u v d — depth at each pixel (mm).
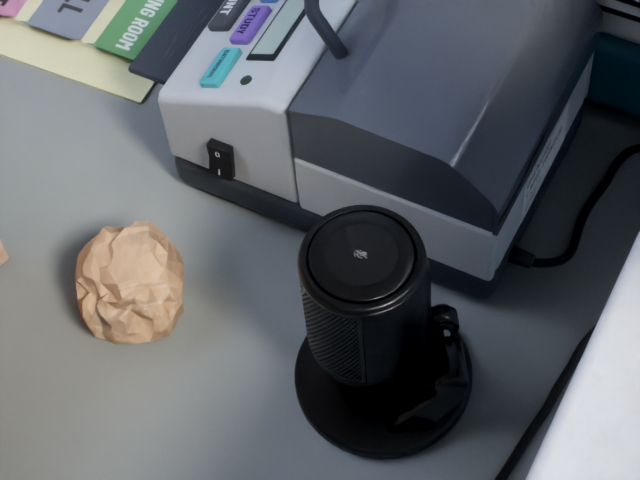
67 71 942
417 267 680
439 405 745
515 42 809
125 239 794
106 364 818
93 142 910
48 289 849
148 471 778
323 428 774
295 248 854
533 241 846
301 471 772
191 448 784
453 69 790
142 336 799
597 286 825
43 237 871
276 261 850
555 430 506
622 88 860
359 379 730
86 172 897
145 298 781
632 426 504
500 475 758
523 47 812
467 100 782
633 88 855
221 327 827
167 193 883
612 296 537
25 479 780
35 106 930
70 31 962
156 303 784
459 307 824
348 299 672
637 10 800
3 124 923
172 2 971
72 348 825
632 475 494
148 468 779
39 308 842
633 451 499
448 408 749
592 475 495
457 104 779
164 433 790
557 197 863
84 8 973
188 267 851
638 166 872
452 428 777
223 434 788
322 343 714
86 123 919
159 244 794
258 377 806
